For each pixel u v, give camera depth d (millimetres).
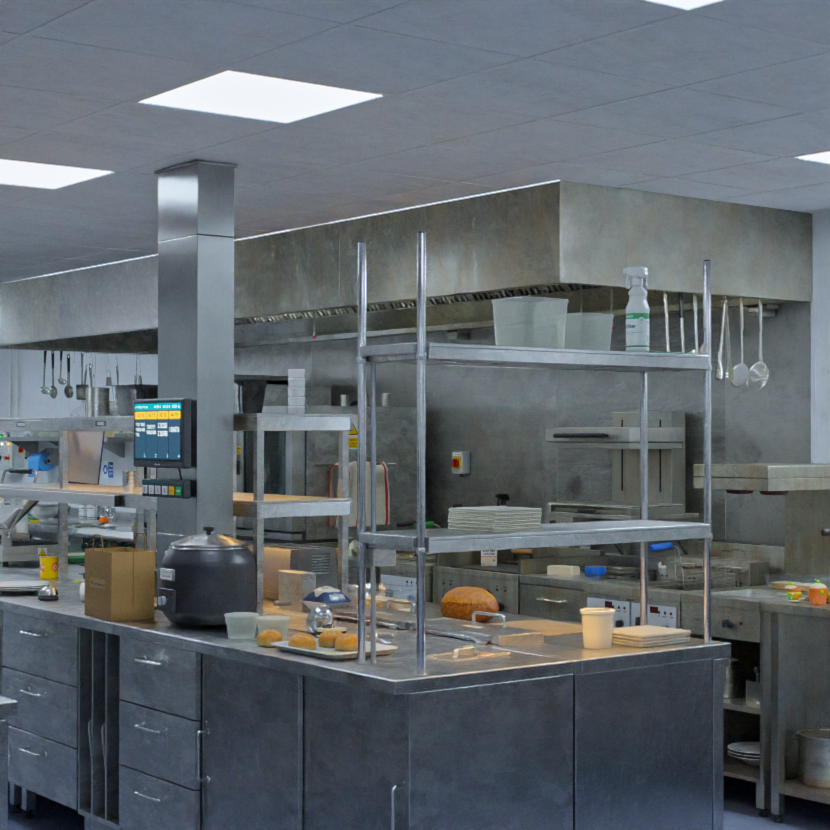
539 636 5296
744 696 6968
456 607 5816
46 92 4878
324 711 4863
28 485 7951
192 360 6081
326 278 7869
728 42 4252
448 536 4606
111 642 5929
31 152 5917
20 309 10751
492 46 4301
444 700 4564
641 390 5514
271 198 7057
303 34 4175
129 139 5656
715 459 7953
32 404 14374
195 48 4327
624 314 8350
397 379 10046
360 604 4785
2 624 6671
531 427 9042
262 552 6095
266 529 9335
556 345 8884
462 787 4600
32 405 14374
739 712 7170
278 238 8218
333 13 3967
